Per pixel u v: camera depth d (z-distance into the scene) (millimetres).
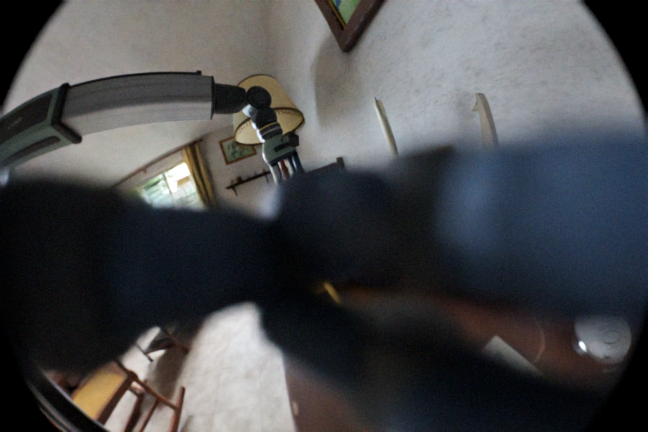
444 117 249
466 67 159
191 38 563
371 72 347
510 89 118
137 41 326
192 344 943
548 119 87
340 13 279
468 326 76
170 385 546
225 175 2153
